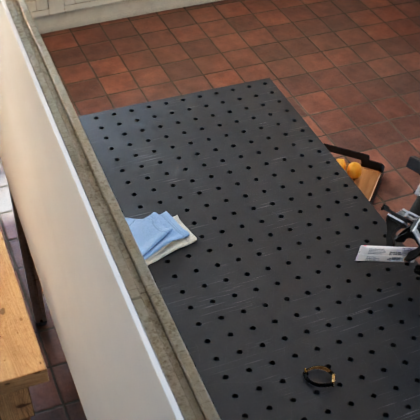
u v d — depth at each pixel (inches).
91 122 91.67
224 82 154.43
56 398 101.38
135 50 162.43
